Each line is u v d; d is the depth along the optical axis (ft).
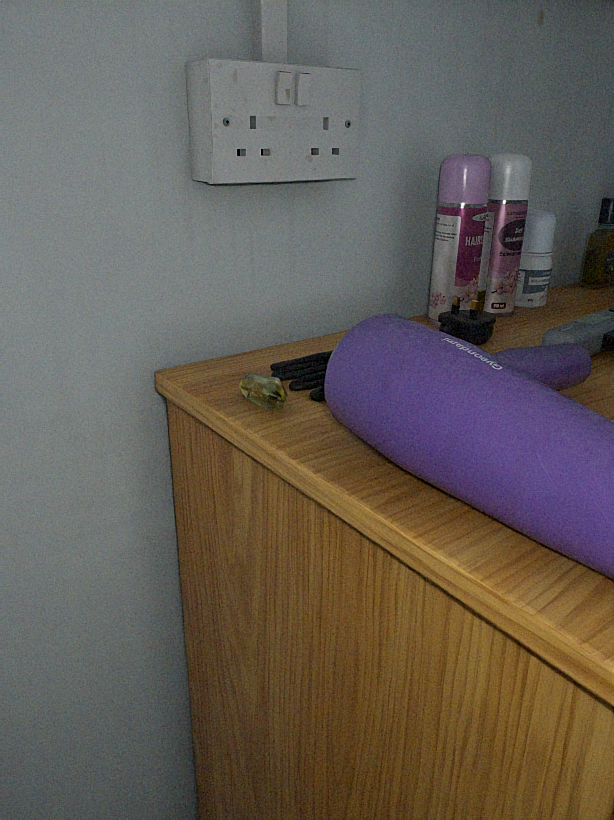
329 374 1.293
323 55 1.901
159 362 1.904
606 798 0.924
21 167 1.528
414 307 2.467
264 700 1.797
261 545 1.601
